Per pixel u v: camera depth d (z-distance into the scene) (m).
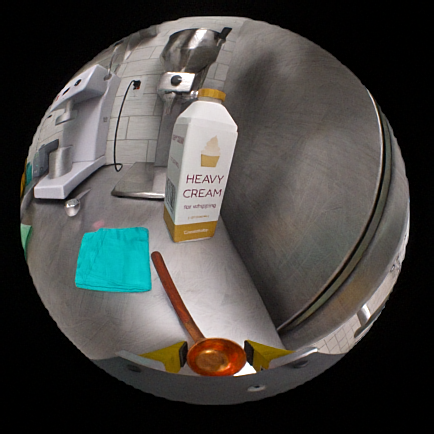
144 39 0.226
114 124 0.482
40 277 0.067
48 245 0.136
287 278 0.188
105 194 0.340
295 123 0.180
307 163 0.168
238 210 0.355
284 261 0.200
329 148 0.130
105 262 0.170
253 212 0.294
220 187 0.239
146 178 0.424
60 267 0.124
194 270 0.215
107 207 0.295
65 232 0.186
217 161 0.215
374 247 0.072
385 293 0.635
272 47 0.162
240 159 0.355
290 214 0.199
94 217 0.254
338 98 0.090
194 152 0.194
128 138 0.535
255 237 0.281
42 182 0.210
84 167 0.352
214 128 0.188
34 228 0.128
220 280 0.207
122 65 0.316
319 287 0.132
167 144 0.514
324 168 0.142
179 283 0.189
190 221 0.244
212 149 0.203
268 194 0.251
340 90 0.079
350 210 0.108
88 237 0.196
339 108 0.097
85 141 0.363
